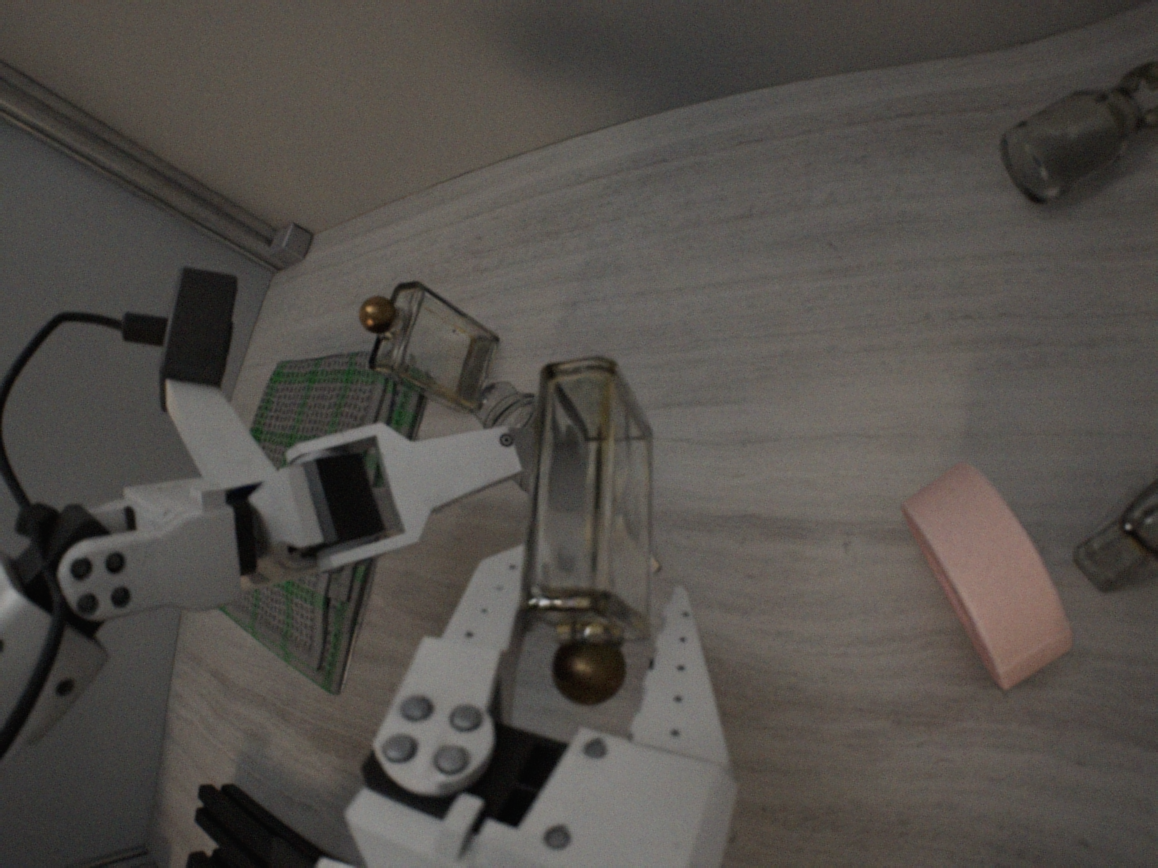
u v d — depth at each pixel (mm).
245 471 195
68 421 402
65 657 124
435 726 107
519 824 102
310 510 189
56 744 374
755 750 214
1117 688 152
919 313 234
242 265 544
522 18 295
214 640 434
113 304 434
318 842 311
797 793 199
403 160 432
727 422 267
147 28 302
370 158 432
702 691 130
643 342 305
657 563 260
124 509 174
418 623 323
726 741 221
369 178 457
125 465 445
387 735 104
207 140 414
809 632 220
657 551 265
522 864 87
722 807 99
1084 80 215
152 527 161
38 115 354
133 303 450
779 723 213
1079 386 188
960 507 150
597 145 373
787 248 278
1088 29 221
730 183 308
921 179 249
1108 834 143
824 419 244
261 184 473
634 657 254
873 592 211
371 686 327
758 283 280
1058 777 153
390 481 207
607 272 332
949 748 176
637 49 307
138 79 345
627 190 345
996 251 221
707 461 266
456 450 218
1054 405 192
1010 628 132
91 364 419
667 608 158
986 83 241
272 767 353
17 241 366
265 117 388
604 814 95
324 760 329
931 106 256
